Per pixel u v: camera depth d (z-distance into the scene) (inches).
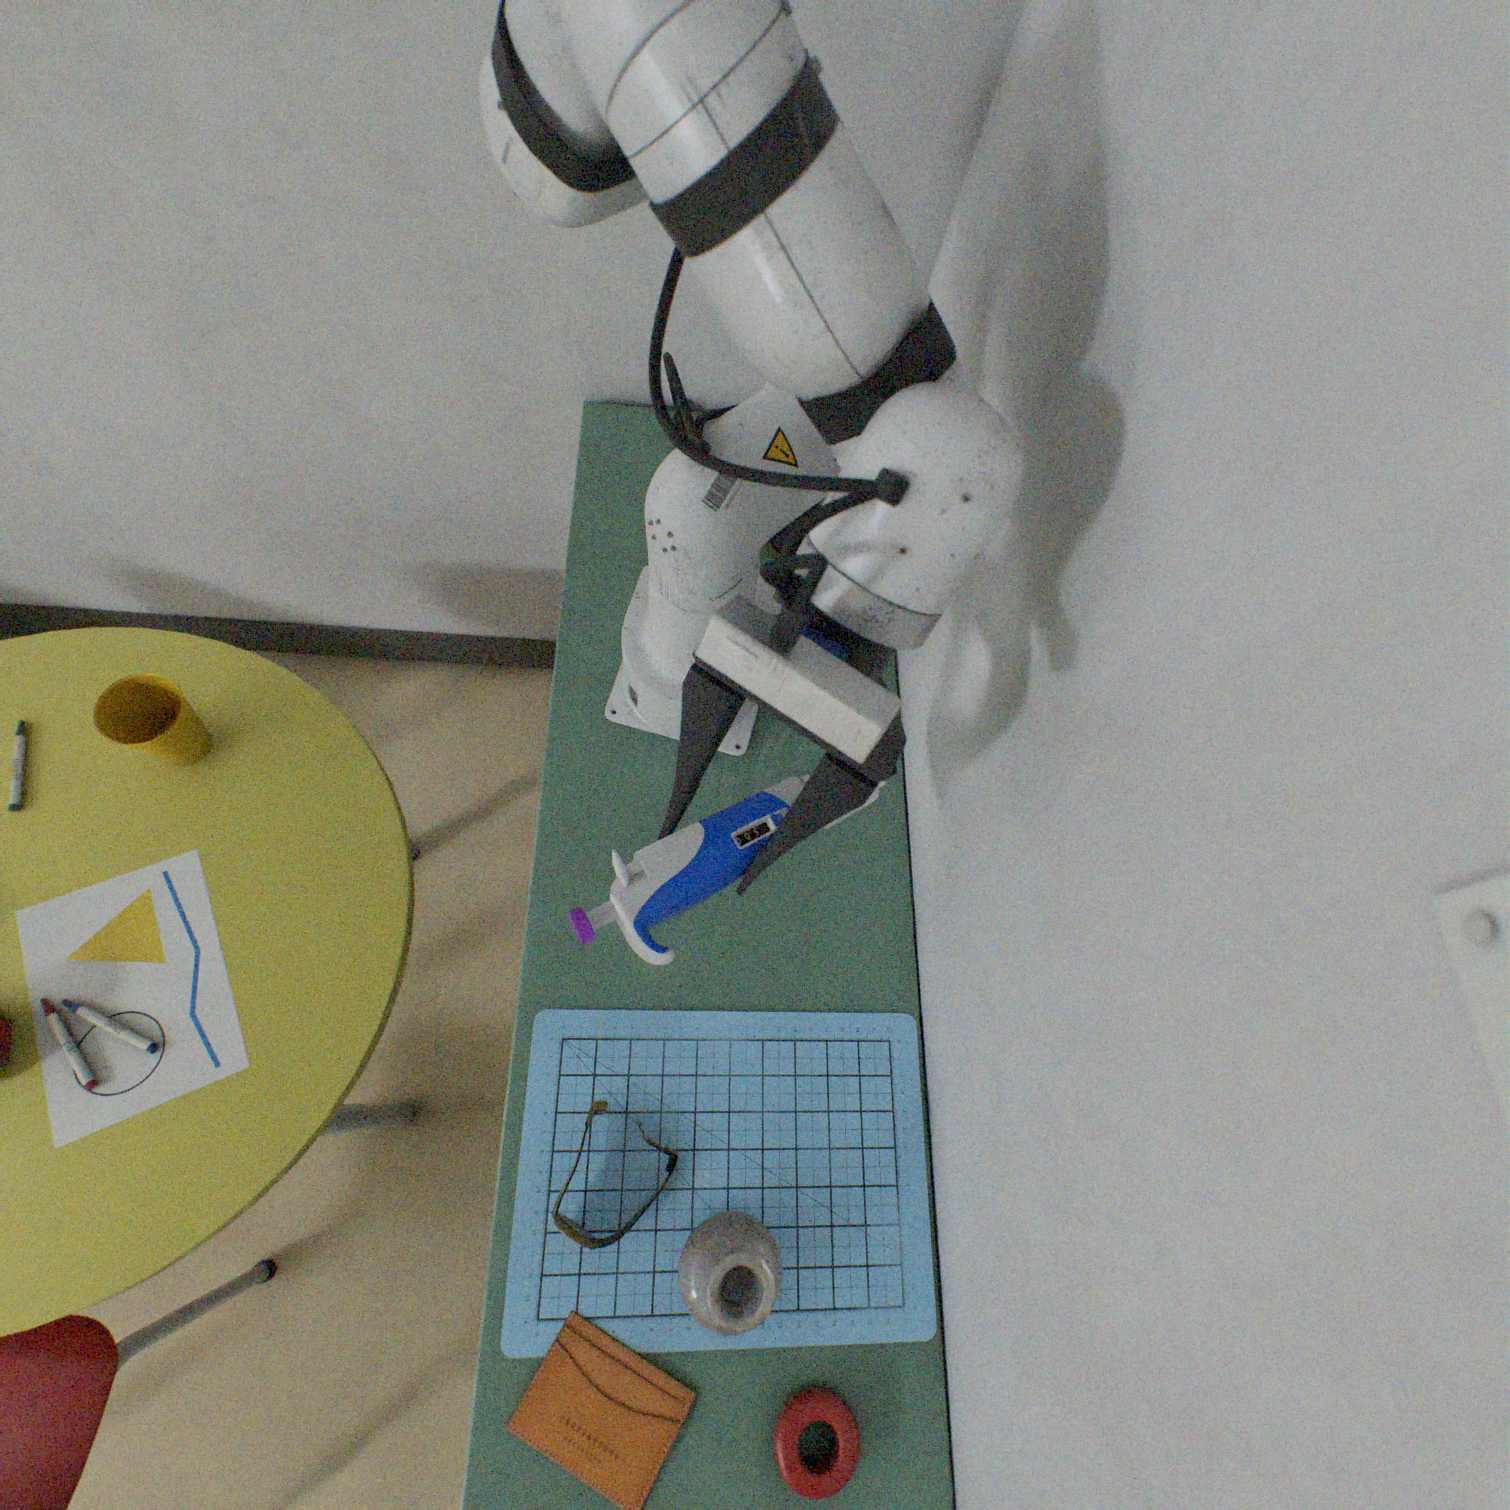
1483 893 8.46
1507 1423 8.07
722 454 19.20
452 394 34.08
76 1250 25.21
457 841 50.32
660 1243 22.58
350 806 31.48
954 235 26.84
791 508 20.54
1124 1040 14.91
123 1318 39.48
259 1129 27.07
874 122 24.58
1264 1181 11.38
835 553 14.47
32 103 24.07
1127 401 15.90
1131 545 15.50
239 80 23.53
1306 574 11.18
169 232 27.67
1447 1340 8.71
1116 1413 14.58
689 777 18.49
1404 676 9.61
